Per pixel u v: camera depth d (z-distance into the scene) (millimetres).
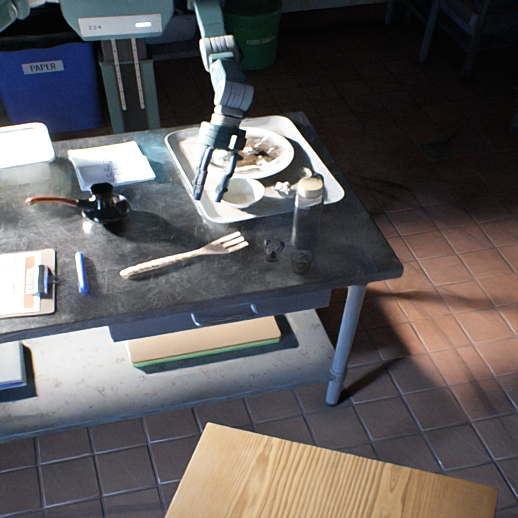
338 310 2806
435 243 3071
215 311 1838
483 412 2490
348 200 1972
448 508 1273
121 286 1744
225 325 2394
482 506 1276
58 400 2228
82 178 2003
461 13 3905
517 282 2917
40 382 2274
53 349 2365
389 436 2421
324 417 2471
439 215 3197
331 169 2066
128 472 2321
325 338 2405
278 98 3834
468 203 3254
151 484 2293
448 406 2505
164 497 2263
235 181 1966
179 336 2360
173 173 2047
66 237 1862
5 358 2280
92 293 1728
